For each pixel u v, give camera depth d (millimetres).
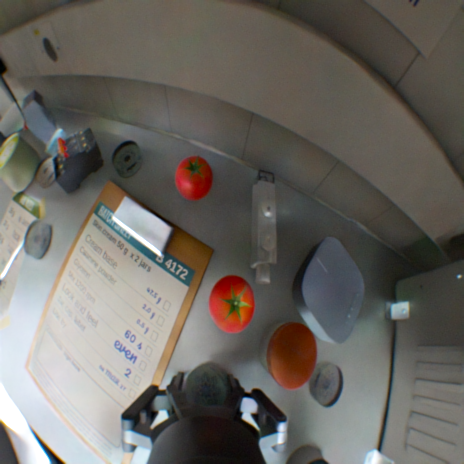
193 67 149
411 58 81
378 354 221
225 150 289
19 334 135
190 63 146
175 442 54
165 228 219
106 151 263
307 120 158
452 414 73
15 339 130
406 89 103
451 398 83
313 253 235
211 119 244
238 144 269
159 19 111
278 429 94
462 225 126
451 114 84
